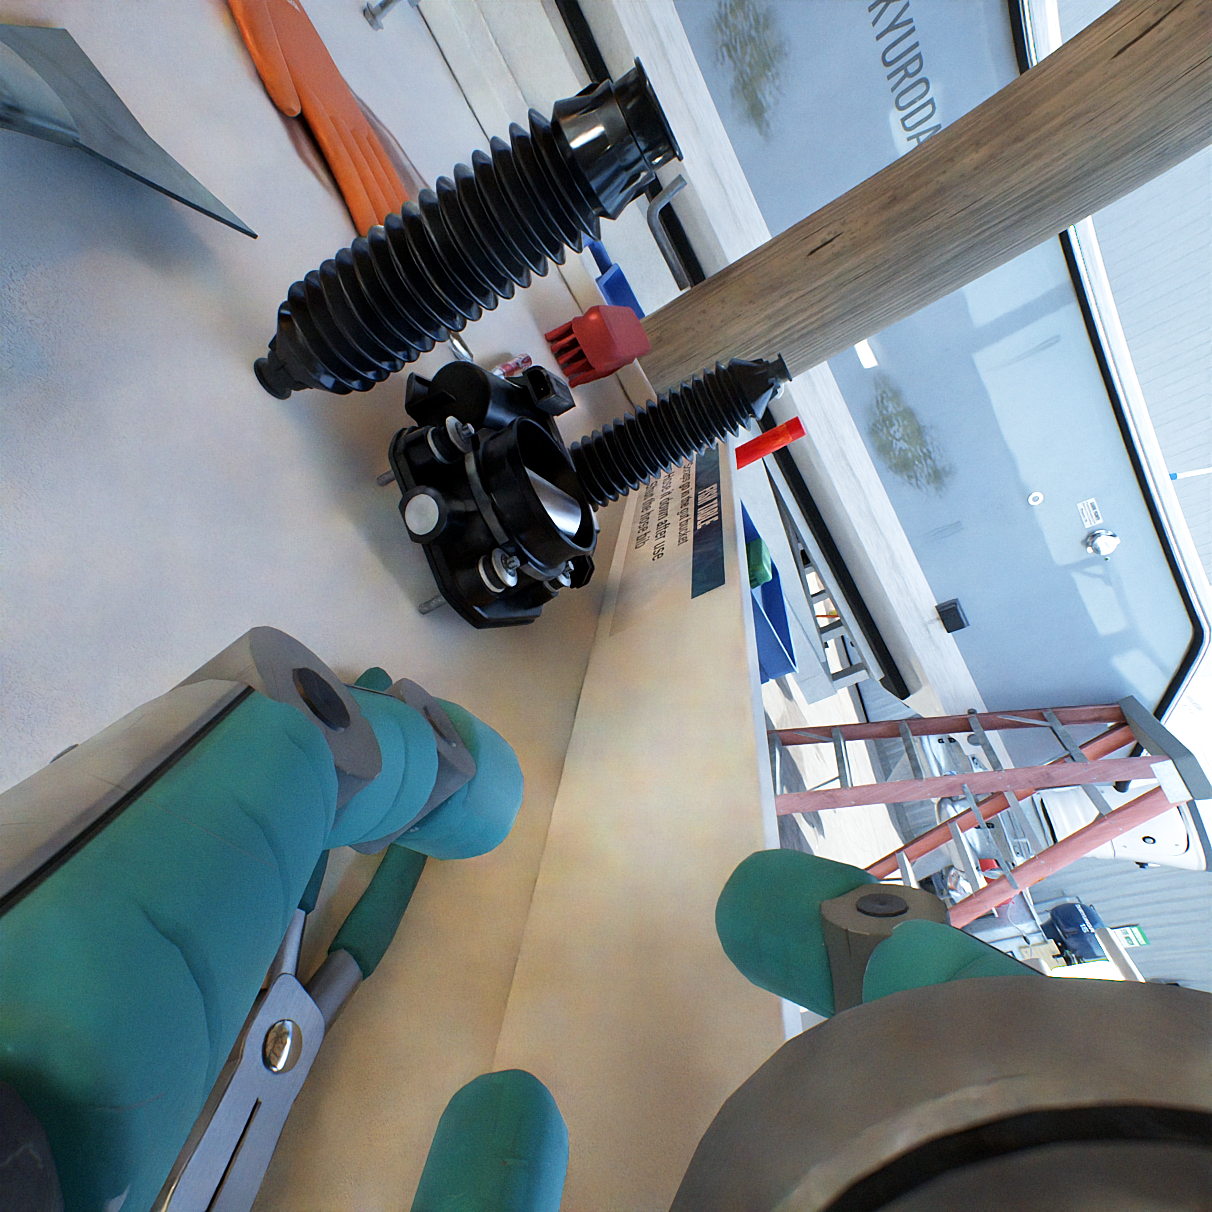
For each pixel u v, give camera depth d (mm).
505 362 602
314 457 348
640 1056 257
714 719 388
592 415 804
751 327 1068
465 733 139
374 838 116
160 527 258
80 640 219
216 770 63
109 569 236
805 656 4148
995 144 967
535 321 760
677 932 290
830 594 4096
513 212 287
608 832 359
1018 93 974
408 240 293
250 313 352
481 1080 155
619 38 2965
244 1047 201
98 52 344
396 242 297
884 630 4041
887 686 4336
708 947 278
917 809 9147
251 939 54
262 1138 198
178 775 60
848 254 1021
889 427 3243
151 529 255
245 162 404
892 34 2679
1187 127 949
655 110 270
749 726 369
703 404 484
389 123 622
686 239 3417
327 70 519
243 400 322
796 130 2832
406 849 278
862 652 4195
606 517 699
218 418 304
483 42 3144
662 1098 242
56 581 220
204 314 324
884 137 2798
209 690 77
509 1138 145
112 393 265
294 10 515
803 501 3840
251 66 456
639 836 345
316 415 363
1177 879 8799
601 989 288
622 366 941
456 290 304
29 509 223
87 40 342
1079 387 3055
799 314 1051
